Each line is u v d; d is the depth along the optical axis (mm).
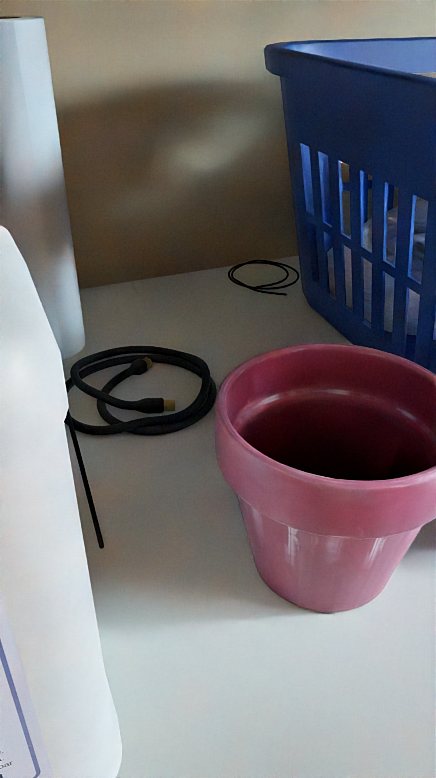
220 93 797
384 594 396
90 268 851
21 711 232
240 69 791
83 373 606
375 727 325
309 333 689
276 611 385
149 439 530
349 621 379
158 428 530
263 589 399
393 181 502
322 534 313
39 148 531
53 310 606
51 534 199
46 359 176
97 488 478
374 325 603
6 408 165
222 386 367
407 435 395
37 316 180
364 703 336
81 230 820
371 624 377
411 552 425
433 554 423
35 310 182
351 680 347
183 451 516
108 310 737
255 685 344
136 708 333
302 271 740
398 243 522
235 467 330
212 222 884
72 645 230
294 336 684
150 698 338
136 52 737
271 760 311
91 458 508
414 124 456
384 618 381
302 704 335
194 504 464
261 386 406
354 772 307
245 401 400
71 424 484
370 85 470
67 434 535
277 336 684
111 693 341
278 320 716
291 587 373
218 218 885
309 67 547
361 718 329
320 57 537
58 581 211
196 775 305
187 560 419
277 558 360
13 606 203
